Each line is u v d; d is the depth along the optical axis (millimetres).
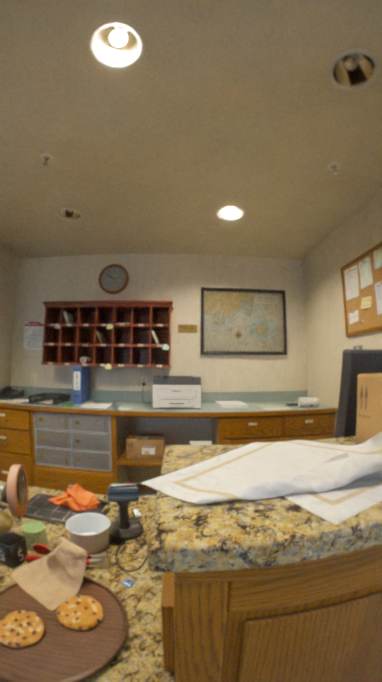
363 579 238
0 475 1921
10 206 1693
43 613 346
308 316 2661
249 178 1528
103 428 2026
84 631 324
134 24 611
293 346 2700
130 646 315
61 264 2685
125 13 566
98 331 2430
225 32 647
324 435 2057
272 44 677
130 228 2191
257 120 1070
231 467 379
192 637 226
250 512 247
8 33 550
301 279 2765
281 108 981
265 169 1431
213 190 1672
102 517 673
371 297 1637
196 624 228
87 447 2008
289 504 258
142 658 293
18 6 465
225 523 228
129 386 2608
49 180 1474
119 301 2388
